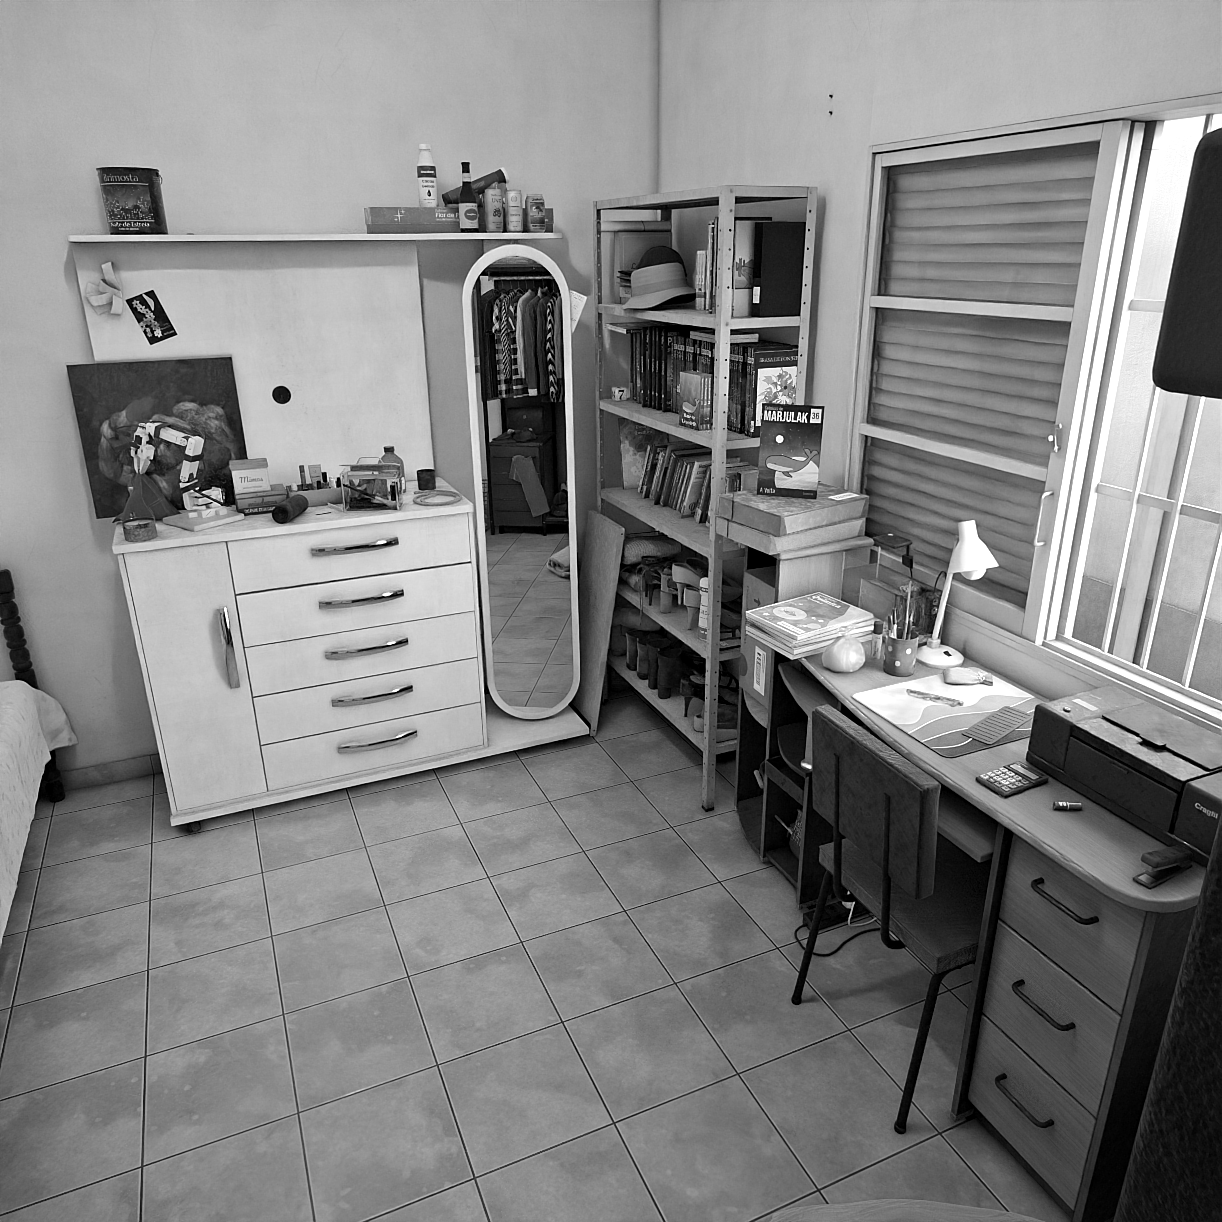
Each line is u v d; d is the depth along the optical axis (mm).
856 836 2016
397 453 3438
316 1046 2295
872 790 1914
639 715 3906
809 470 2611
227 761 3115
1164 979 1613
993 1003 1923
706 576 3400
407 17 3040
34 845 3087
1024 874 1787
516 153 3314
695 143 3264
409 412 3407
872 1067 2221
